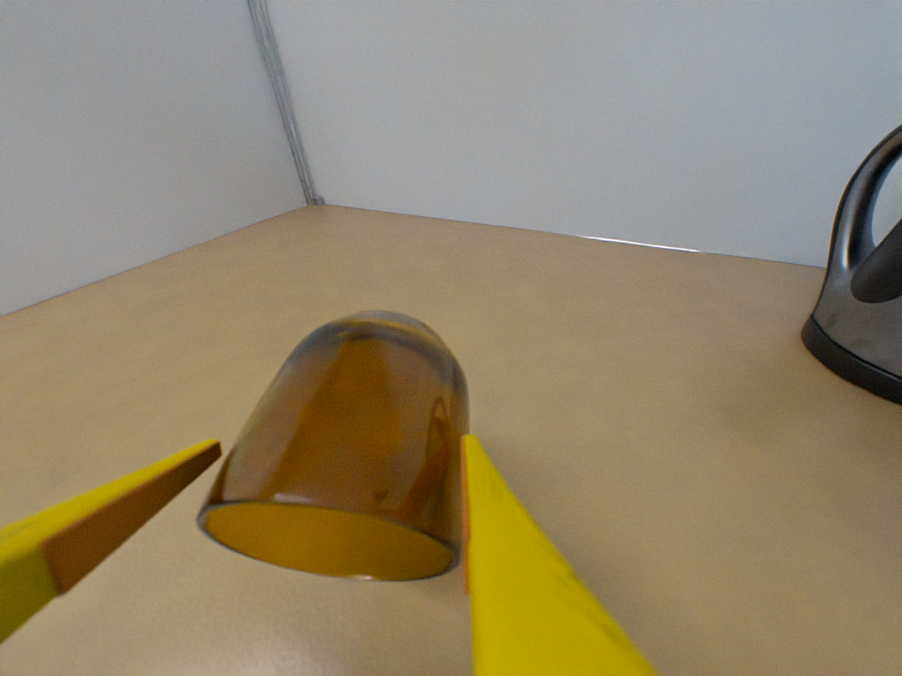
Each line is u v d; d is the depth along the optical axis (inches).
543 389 11.31
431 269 18.96
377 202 27.90
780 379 11.34
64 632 6.50
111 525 2.74
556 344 13.22
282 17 22.50
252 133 24.64
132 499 2.92
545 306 15.48
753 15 13.99
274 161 26.70
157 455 9.68
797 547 7.30
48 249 17.06
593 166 19.69
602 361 12.35
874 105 13.95
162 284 18.51
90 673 6.02
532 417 10.38
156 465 3.37
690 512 7.97
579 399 10.91
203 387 11.88
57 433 10.43
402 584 6.99
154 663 6.11
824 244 17.20
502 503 2.58
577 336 13.60
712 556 7.22
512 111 19.87
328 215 27.73
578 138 19.21
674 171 18.17
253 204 26.06
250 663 6.08
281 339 14.05
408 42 20.13
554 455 9.30
